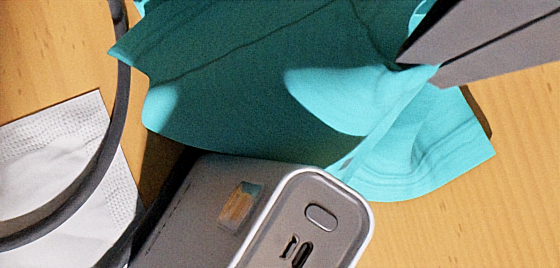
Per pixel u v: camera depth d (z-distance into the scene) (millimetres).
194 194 370
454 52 221
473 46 214
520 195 419
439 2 240
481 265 414
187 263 311
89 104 416
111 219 410
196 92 335
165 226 384
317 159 311
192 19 389
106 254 408
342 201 269
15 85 417
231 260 265
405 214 416
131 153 415
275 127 303
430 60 230
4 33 419
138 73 419
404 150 396
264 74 299
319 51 278
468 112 416
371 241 414
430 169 410
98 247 408
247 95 306
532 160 421
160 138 416
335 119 274
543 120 423
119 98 412
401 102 389
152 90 362
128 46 400
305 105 281
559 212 418
